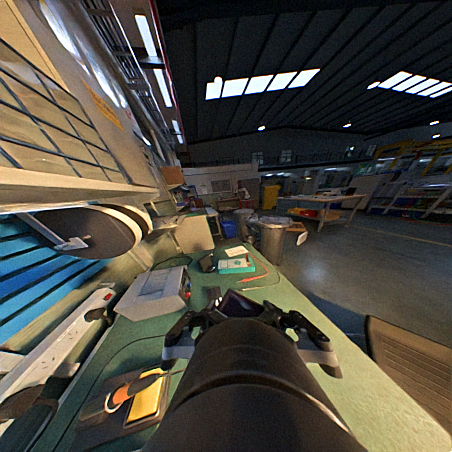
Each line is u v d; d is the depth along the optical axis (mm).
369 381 224
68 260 329
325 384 226
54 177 142
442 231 1802
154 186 914
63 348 254
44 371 223
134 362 288
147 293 370
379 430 180
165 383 240
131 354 304
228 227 2263
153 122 2400
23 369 207
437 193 2073
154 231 810
